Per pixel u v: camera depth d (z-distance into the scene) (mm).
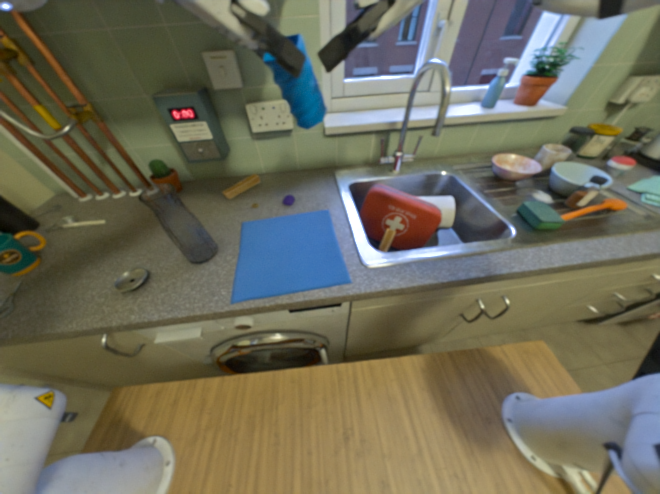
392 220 677
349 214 645
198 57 580
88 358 646
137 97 628
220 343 703
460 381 467
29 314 452
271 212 675
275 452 400
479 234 692
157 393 474
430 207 633
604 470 250
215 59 564
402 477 371
